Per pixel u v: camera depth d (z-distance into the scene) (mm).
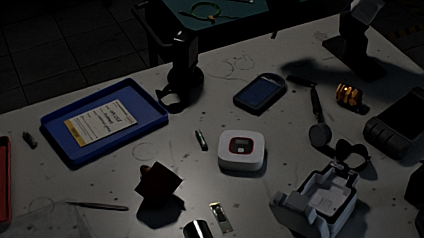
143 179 1211
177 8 1832
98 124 1417
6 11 3357
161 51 1989
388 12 3240
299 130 1391
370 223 1181
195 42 1461
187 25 1760
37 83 2841
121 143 1374
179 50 1437
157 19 1919
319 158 1322
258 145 1318
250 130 1395
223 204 1232
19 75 2893
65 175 1303
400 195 1232
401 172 1281
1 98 2765
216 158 1331
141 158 1337
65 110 1450
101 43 3072
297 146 1352
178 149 1355
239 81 1531
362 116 1421
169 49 1751
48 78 2867
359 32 1490
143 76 1557
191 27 1751
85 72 2893
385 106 1446
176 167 1314
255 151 1305
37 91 2795
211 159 1329
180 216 1212
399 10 3256
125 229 1190
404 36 3063
